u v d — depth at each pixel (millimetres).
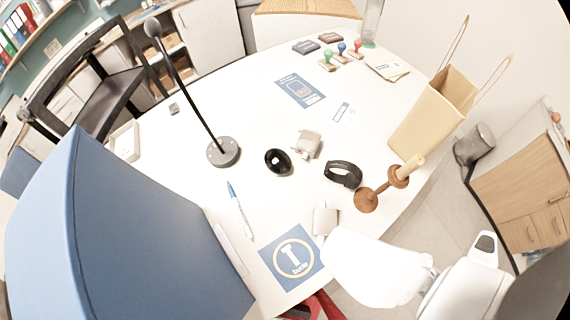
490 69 629
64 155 82
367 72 532
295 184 373
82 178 90
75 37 753
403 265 99
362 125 430
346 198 350
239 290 243
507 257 591
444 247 823
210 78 569
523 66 352
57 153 85
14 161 321
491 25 435
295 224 335
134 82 799
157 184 225
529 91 378
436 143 264
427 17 863
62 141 91
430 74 1173
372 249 112
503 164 583
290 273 292
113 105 723
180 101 530
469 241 788
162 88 1047
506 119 657
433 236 877
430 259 127
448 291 71
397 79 508
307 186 369
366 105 461
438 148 380
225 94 518
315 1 867
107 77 936
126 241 106
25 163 395
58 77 347
